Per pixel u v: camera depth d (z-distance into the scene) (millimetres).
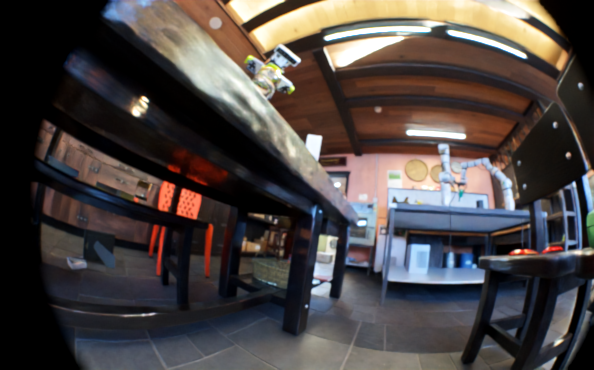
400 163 3353
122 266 463
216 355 316
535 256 148
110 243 413
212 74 172
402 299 1252
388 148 3320
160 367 138
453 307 903
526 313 210
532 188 308
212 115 216
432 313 862
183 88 146
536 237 279
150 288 481
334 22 1218
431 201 2298
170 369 156
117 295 250
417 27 878
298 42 1363
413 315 871
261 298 634
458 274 1295
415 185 3121
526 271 165
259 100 285
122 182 664
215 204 1822
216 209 1839
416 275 1349
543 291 98
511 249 1539
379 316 890
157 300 434
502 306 630
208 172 513
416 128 2500
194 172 529
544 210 873
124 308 144
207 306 387
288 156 406
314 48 1443
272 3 925
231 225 880
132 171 746
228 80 203
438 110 1938
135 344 140
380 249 2557
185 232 558
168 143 197
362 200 3448
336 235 1329
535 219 297
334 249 6157
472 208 998
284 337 561
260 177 415
